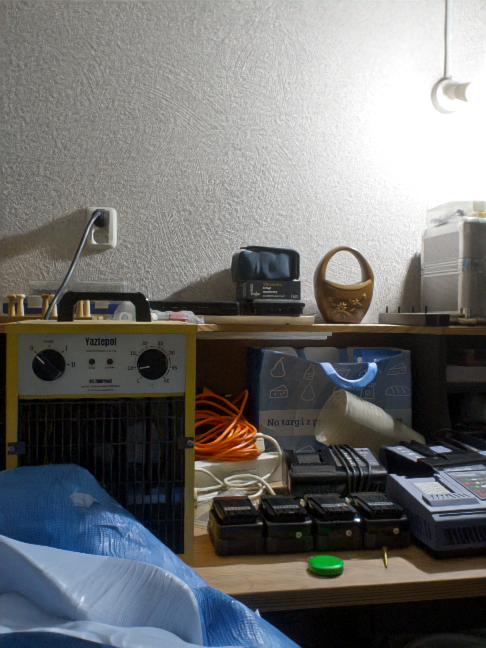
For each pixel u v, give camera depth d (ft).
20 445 2.759
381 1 5.577
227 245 5.392
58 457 3.072
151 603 2.080
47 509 2.501
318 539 3.187
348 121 5.549
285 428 4.938
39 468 2.707
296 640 4.032
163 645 1.685
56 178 5.144
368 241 5.604
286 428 4.940
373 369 4.719
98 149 5.195
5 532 2.440
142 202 5.264
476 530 3.145
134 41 5.225
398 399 5.062
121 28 5.206
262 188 5.433
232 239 5.398
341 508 3.275
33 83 5.098
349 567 3.023
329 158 5.527
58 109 5.135
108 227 5.164
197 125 5.327
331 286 5.215
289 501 3.372
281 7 5.427
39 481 2.623
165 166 5.290
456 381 5.023
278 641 2.227
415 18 5.634
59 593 1.927
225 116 5.366
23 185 5.102
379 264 5.625
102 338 2.858
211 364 5.314
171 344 2.922
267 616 5.520
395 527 3.241
